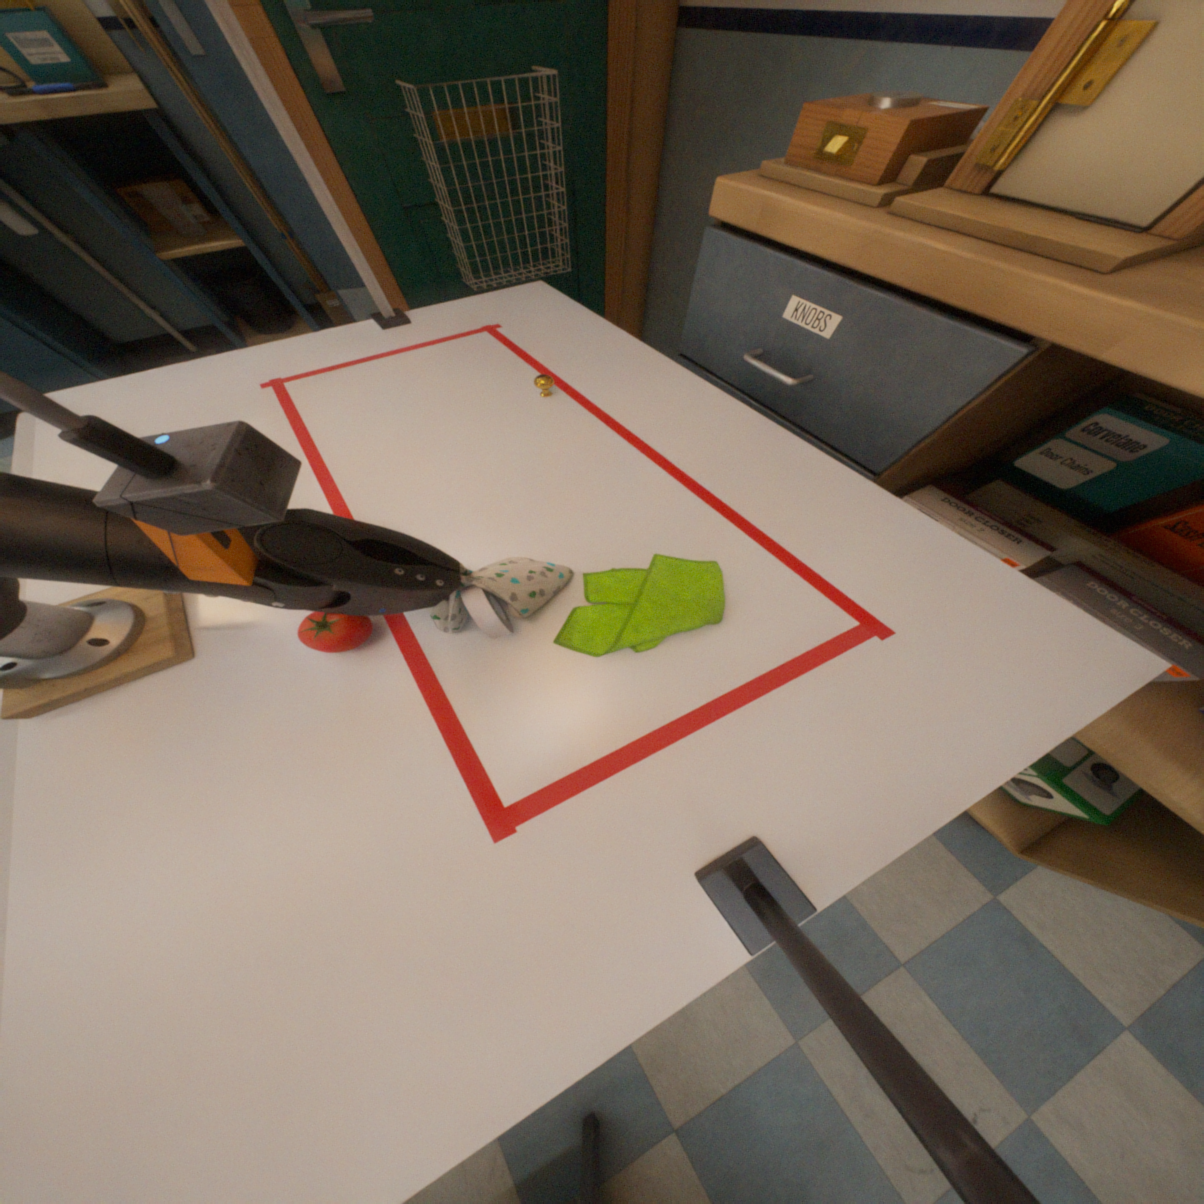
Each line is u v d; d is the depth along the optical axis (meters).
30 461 0.475
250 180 1.451
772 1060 0.646
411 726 0.294
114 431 0.092
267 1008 0.216
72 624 0.294
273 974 0.223
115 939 0.233
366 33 0.605
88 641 0.301
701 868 0.242
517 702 0.302
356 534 0.219
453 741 0.288
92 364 1.504
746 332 0.506
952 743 0.278
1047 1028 0.657
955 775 0.267
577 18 0.677
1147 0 0.238
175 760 0.286
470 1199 0.581
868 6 0.545
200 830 0.262
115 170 1.350
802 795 0.263
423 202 0.810
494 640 0.330
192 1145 0.191
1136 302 0.255
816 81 0.632
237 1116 0.196
